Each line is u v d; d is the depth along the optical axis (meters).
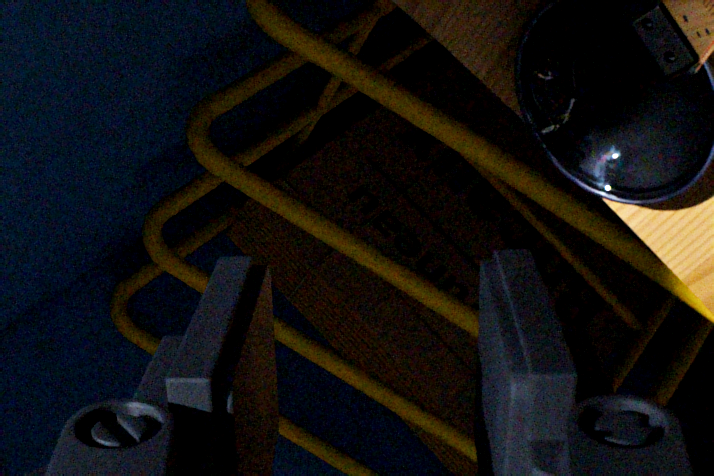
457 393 1.023
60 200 0.962
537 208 1.207
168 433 0.095
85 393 1.127
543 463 0.088
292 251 1.089
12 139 0.782
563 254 1.107
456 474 1.048
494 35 0.510
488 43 0.516
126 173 1.038
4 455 1.064
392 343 1.043
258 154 1.083
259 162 1.378
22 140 0.796
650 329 1.058
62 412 1.108
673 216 0.468
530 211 1.125
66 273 1.162
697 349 0.827
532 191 0.653
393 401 0.937
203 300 0.121
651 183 0.448
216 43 0.930
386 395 0.938
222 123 1.139
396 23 1.357
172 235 1.277
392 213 1.147
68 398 1.119
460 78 1.315
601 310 1.134
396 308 1.070
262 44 1.025
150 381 0.118
